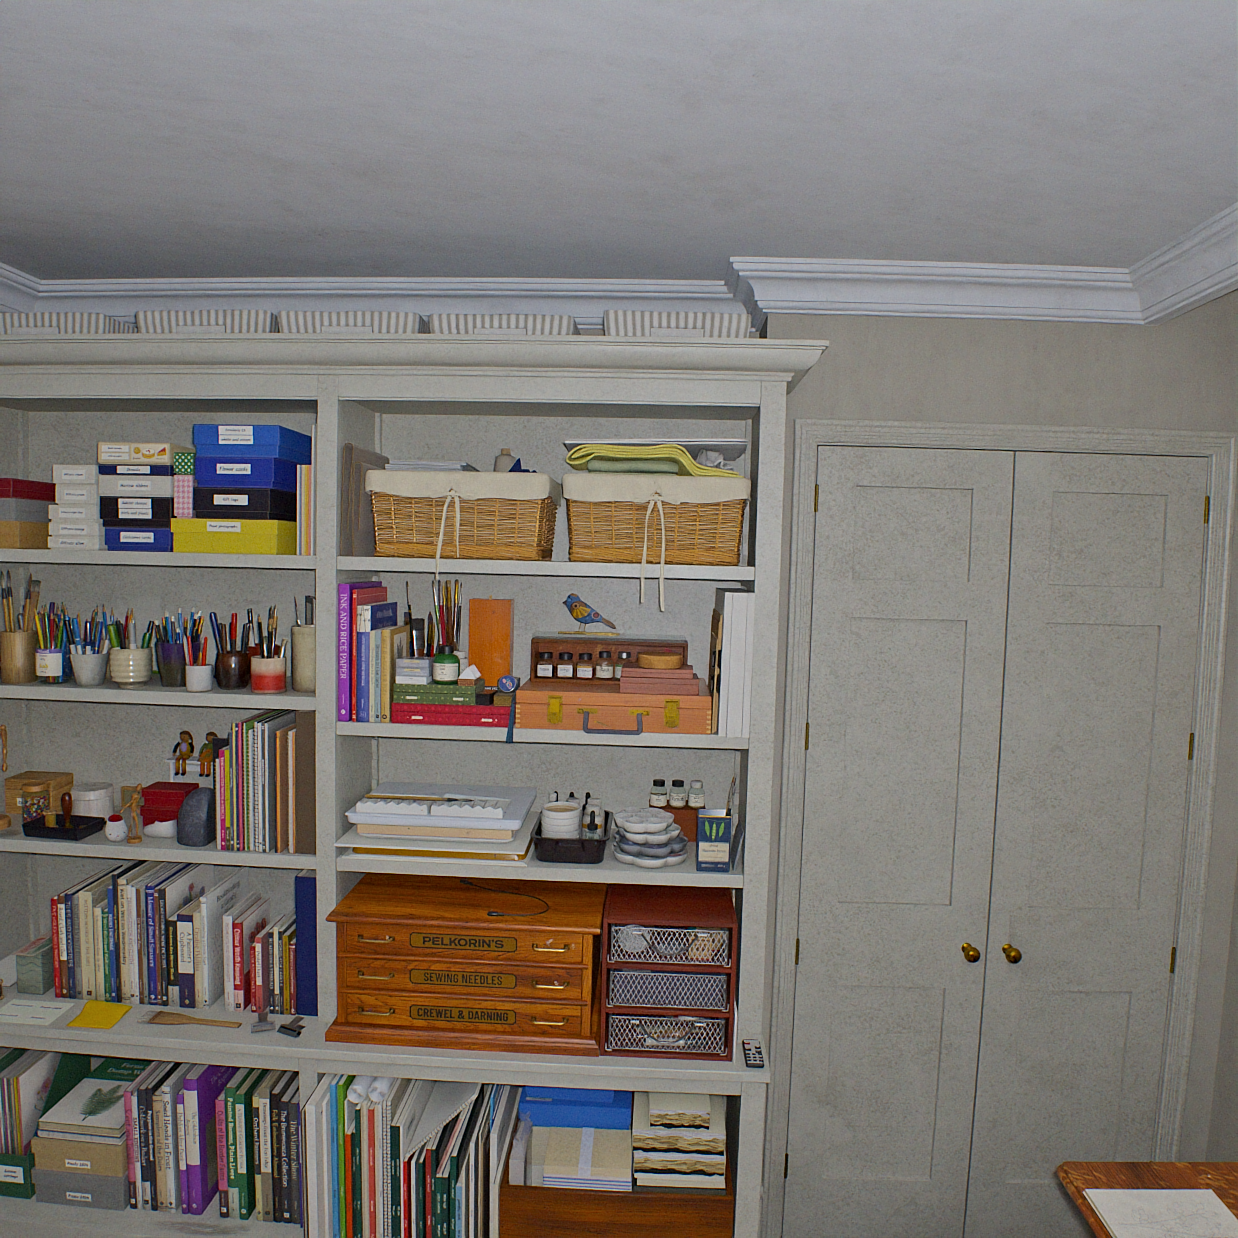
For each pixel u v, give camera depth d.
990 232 1.712
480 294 2.130
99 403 2.013
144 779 2.195
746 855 1.836
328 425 1.816
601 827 1.940
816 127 1.318
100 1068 2.134
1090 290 1.927
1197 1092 2.082
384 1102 1.813
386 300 2.164
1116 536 2.022
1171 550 2.007
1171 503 2.000
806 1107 2.122
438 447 2.115
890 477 2.023
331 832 1.869
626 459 1.889
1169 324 1.976
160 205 1.668
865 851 2.090
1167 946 2.063
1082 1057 2.100
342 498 1.842
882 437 2.004
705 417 2.050
